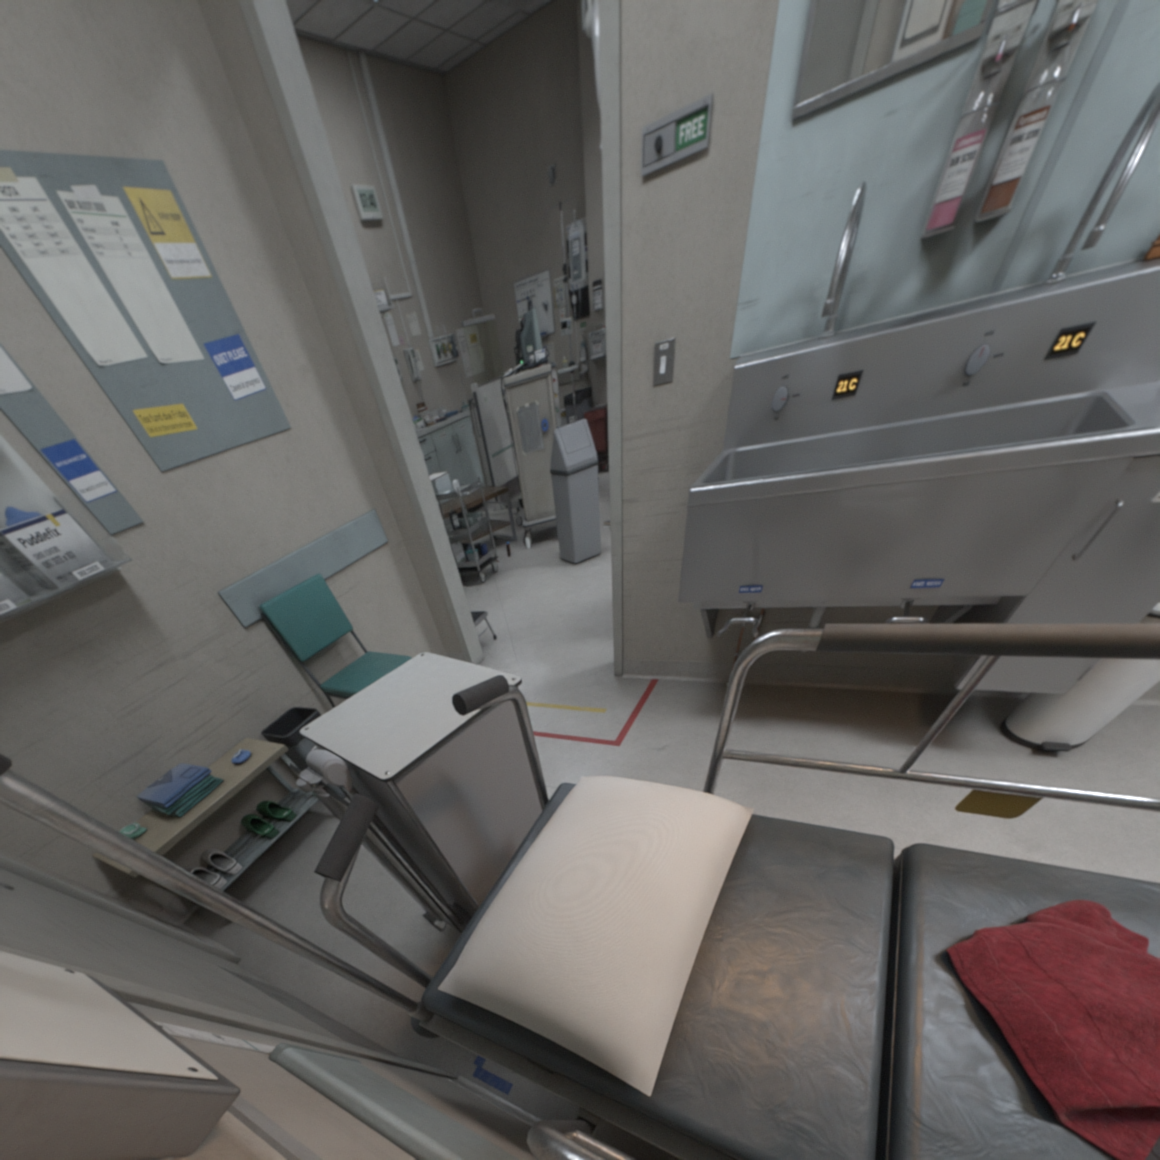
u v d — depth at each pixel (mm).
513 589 3684
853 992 503
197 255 1350
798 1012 502
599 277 4670
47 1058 160
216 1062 373
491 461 4495
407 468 2006
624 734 2120
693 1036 508
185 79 1232
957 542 1134
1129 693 1344
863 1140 420
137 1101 185
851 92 954
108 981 423
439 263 4675
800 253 1145
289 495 1784
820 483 1146
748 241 1162
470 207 4738
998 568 1143
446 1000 600
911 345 1152
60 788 1443
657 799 598
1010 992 450
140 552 1443
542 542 4355
